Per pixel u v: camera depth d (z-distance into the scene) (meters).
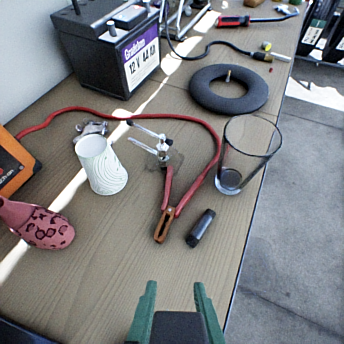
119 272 0.329
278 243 1.240
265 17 0.886
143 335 0.146
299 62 2.381
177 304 0.307
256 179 0.430
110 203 0.395
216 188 0.417
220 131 0.505
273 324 1.021
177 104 0.559
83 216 0.380
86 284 0.319
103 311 0.300
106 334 0.286
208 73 0.594
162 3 0.710
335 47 1.934
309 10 2.157
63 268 0.331
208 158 0.459
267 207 1.369
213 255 0.346
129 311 0.301
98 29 0.434
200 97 0.537
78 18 0.442
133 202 0.397
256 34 0.796
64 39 0.487
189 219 0.380
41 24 0.498
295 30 0.821
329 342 0.986
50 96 0.568
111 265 0.335
